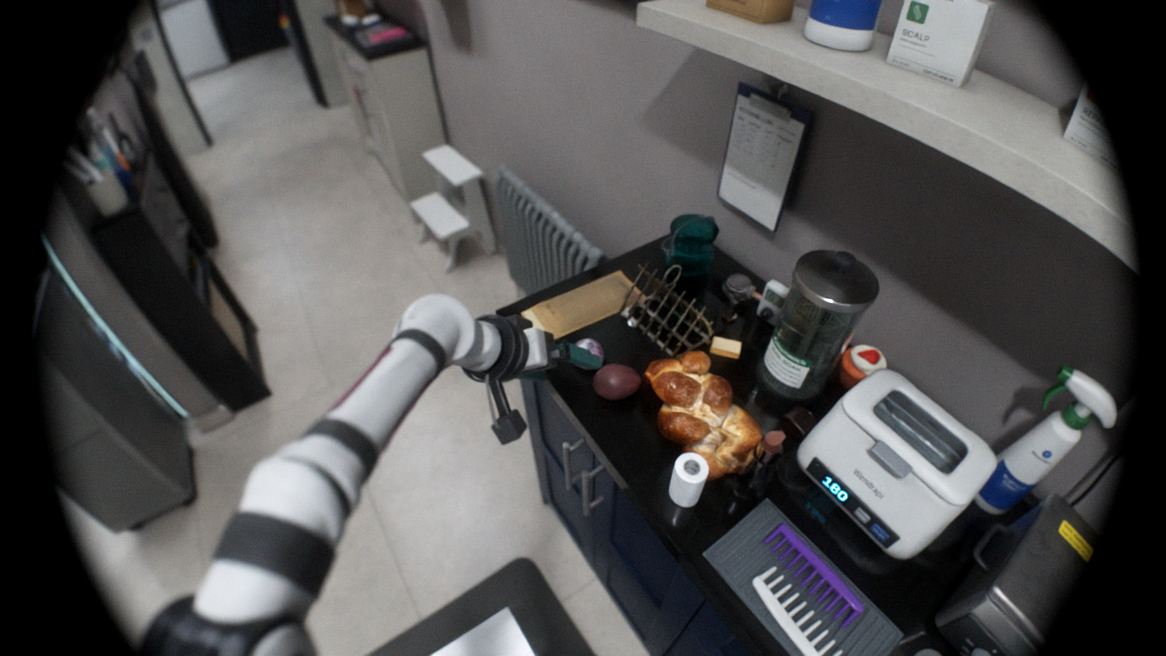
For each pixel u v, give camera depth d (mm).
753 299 957
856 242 793
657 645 1073
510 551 1491
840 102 497
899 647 533
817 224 846
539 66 1422
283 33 5314
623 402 792
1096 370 532
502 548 1498
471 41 1755
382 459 1711
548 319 924
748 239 1006
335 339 2115
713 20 616
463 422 1817
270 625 183
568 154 1501
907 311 761
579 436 879
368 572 1440
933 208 657
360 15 2562
